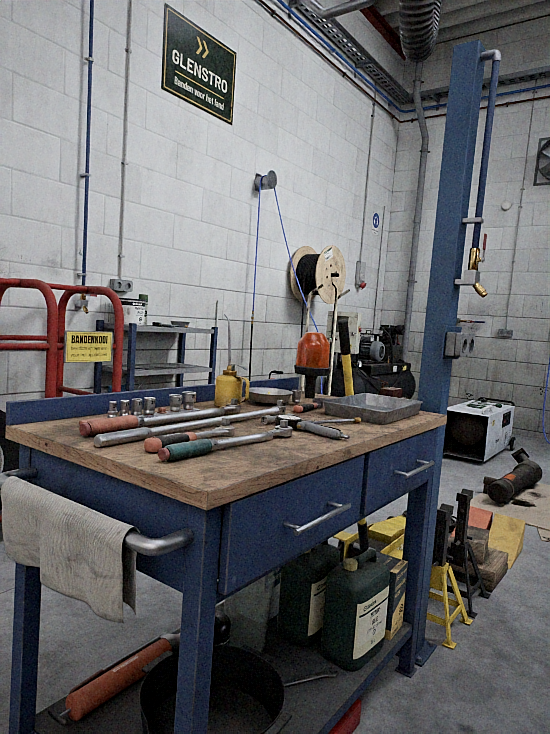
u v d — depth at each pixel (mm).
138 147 3603
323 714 1302
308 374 1779
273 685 1291
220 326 4468
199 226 4142
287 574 1572
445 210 1715
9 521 981
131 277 3679
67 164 3207
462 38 6274
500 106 6055
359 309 6467
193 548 845
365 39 5849
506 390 6114
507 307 6077
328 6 5213
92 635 1823
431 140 6519
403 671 1743
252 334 4684
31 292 3114
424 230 6607
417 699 1628
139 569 929
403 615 1735
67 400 1225
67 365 3354
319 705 1331
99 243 3442
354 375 5371
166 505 884
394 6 5780
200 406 1514
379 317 6947
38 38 2992
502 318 6112
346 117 5717
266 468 940
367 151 6176
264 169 4703
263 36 4500
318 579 1549
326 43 5149
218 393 1522
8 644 1749
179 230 3980
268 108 4655
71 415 1238
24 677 1169
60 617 1914
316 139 5306
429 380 1764
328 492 1111
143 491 916
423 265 6628
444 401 1776
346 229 5991
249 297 4736
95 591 837
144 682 1229
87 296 3414
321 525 1103
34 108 3013
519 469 3840
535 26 5831
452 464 4492
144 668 1273
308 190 5294
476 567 2267
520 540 2722
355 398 1698
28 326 3122
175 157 3872
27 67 2959
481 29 6080
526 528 3132
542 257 5854
